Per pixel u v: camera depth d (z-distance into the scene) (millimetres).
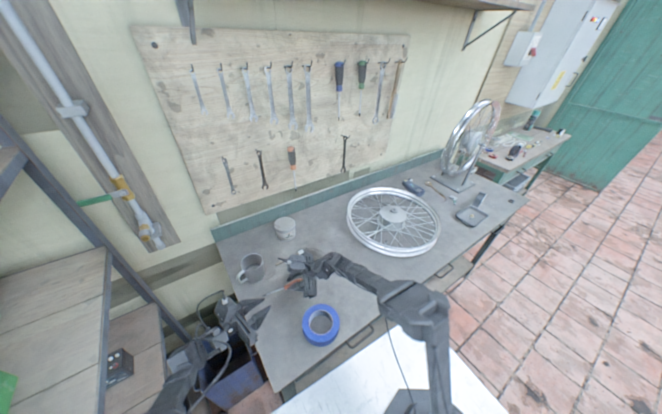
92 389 481
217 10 637
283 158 1004
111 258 759
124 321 947
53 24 429
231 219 1045
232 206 989
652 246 2333
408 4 960
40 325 572
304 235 1075
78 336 557
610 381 1393
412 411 536
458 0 875
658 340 1598
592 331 1627
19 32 384
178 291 1098
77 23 517
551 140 2186
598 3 1455
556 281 1944
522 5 1023
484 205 1329
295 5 734
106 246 751
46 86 464
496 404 617
